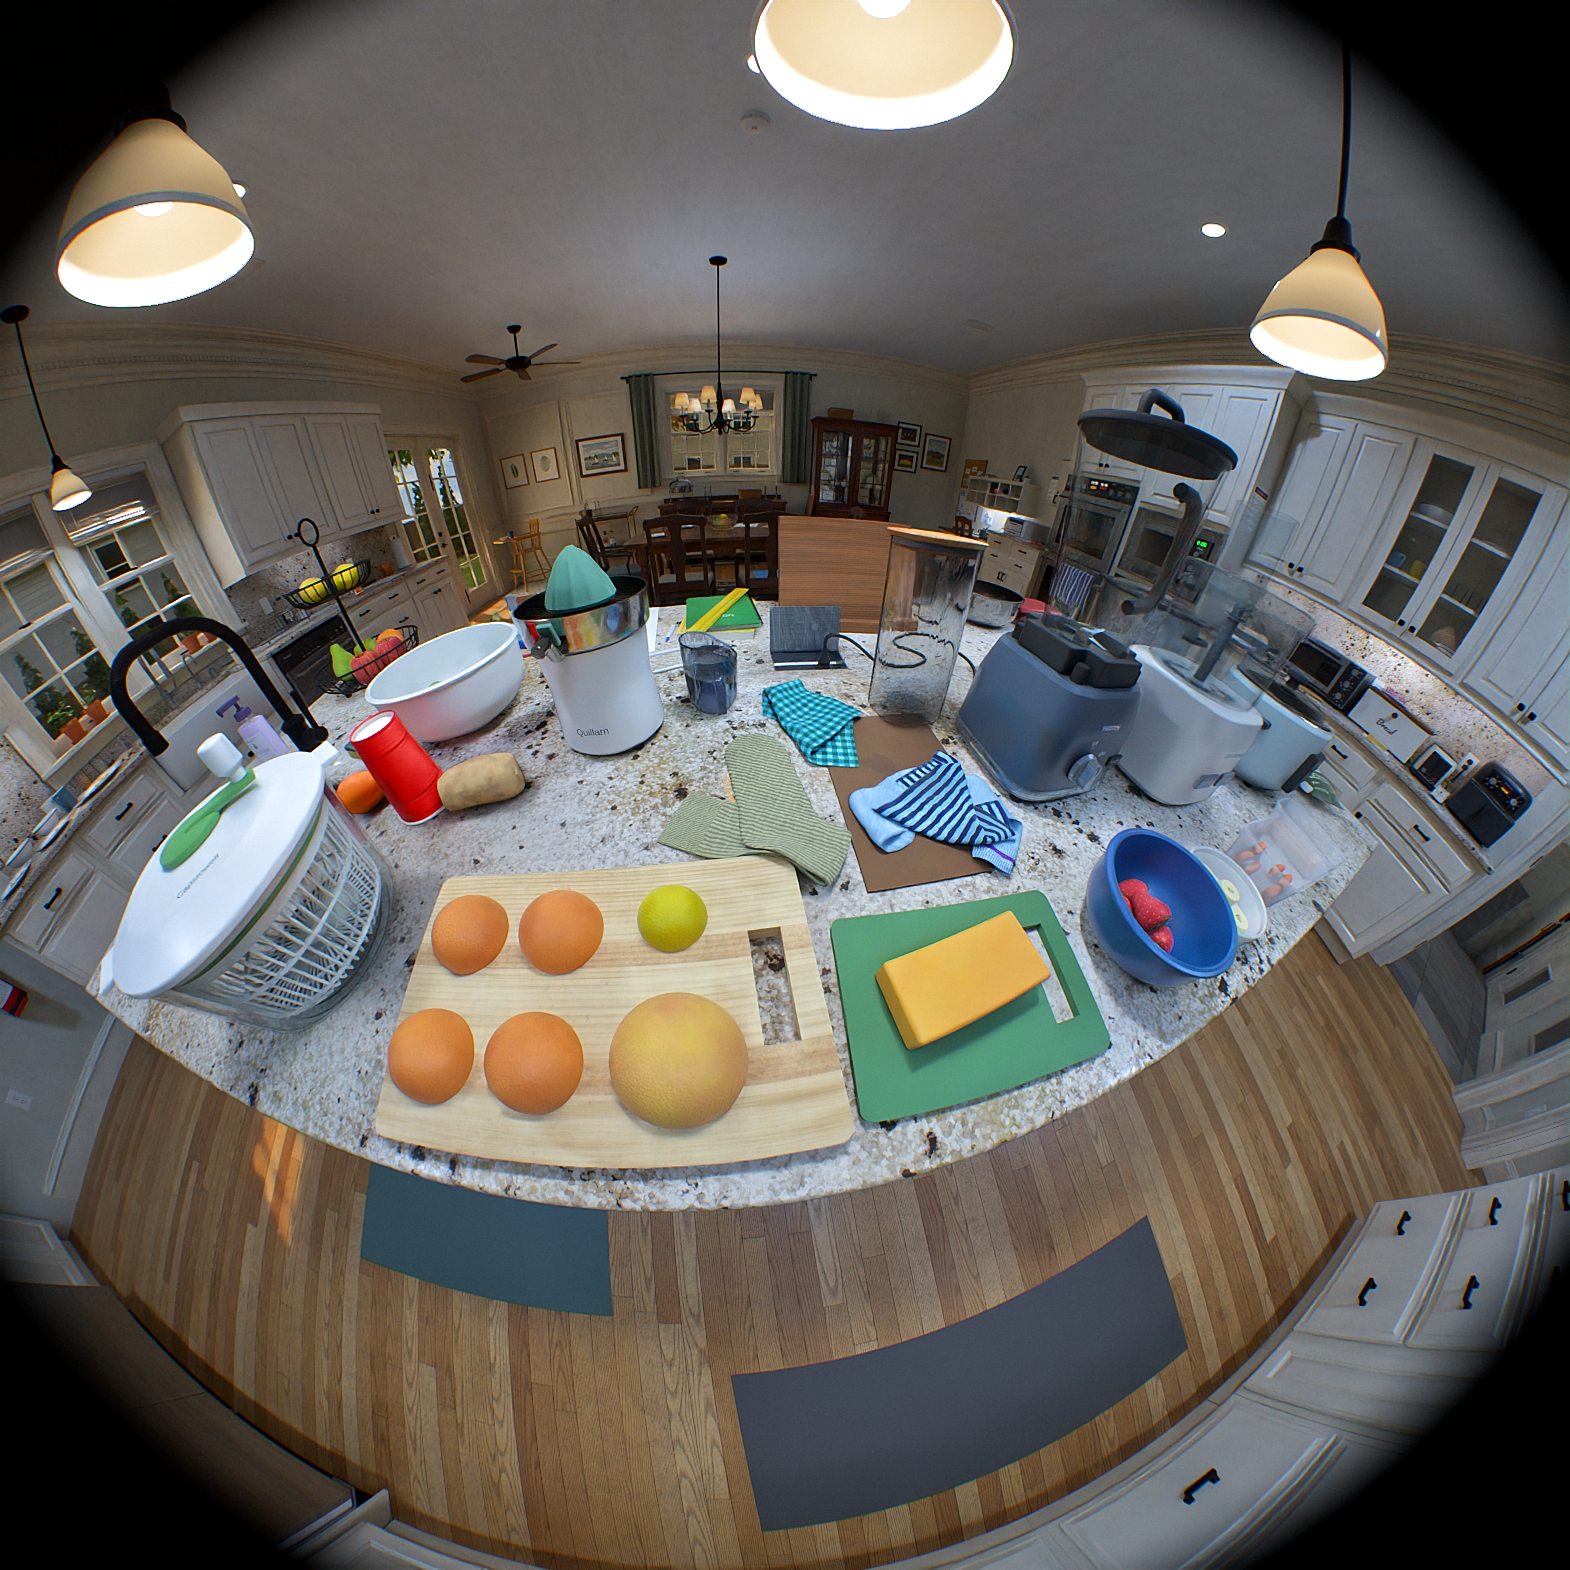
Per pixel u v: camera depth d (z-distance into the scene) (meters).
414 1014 0.184
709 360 3.239
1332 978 0.731
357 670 0.546
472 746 0.474
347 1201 0.371
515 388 2.976
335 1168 0.423
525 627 0.324
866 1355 0.319
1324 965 0.790
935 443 4.196
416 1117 0.147
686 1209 0.151
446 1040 0.177
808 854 0.337
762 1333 0.372
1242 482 1.015
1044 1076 0.203
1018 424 3.095
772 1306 0.425
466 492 3.348
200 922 0.091
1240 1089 0.597
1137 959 0.218
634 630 0.376
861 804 0.388
